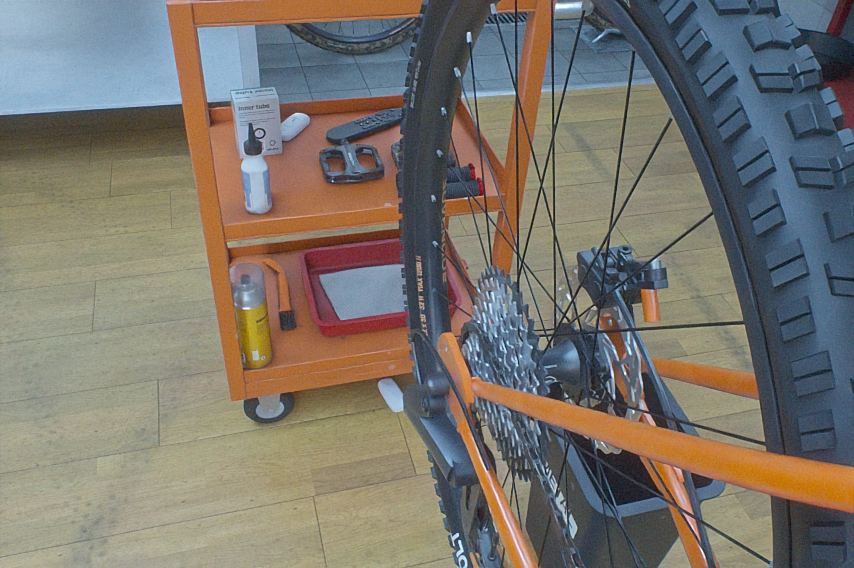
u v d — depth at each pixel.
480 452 0.542
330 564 1.322
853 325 0.283
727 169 0.314
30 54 2.197
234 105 1.291
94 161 2.220
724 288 1.952
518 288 0.587
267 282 1.610
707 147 0.332
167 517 1.371
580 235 2.087
